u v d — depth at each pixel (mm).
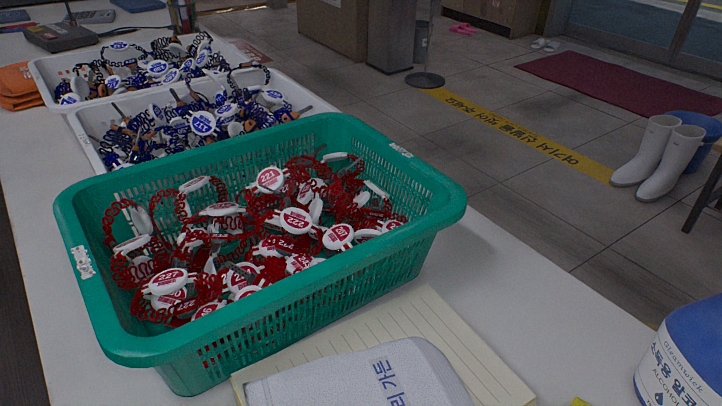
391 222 657
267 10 5012
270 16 4839
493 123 3026
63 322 598
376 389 461
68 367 547
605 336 596
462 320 568
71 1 1779
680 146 2266
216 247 591
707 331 436
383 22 3481
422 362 488
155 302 549
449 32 4530
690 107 3250
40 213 771
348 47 3841
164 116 841
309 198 669
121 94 878
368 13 3589
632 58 4045
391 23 3432
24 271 667
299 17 4316
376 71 3702
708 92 3473
